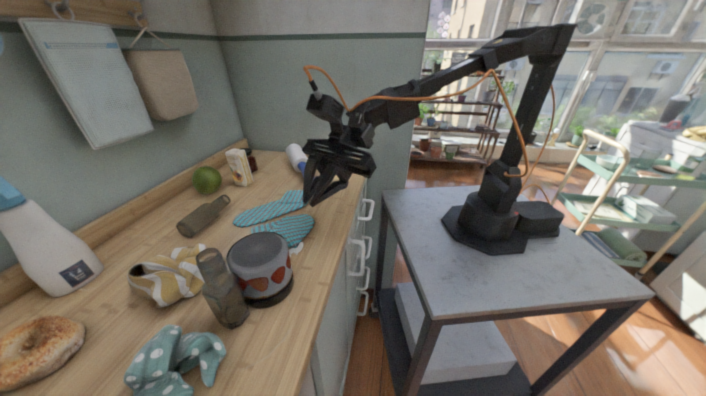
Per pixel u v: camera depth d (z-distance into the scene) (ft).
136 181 1.810
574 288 1.576
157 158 1.955
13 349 0.928
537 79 1.457
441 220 2.200
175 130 2.089
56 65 1.211
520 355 3.453
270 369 0.952
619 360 3.379
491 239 1.915
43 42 1.153
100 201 1.593
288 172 2.500
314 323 1.114
